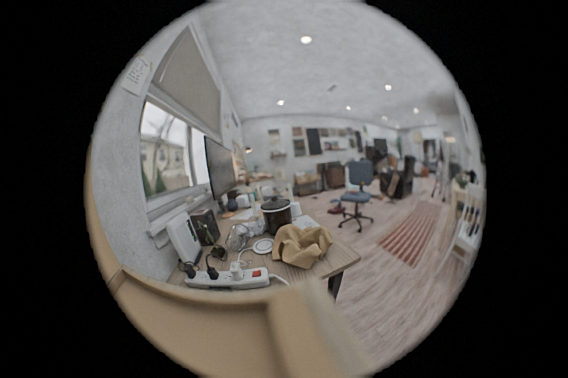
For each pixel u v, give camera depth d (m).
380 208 1.866
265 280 0.240
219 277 0.238
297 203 0.681
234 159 1.969
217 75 0.917
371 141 4.268
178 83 0.314
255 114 3.007
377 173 4.167
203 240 0.443
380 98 1.900
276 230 0.474
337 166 3.584
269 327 0.055
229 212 0.873
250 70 1.189
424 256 0.490
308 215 0.650
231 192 1.038
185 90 0.419
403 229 1.059
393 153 4.618
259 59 0.976
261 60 1.006
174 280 0.202
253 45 0.666
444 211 0.720
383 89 1.444
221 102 1.252
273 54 0.913
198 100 0.650
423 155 3.372
